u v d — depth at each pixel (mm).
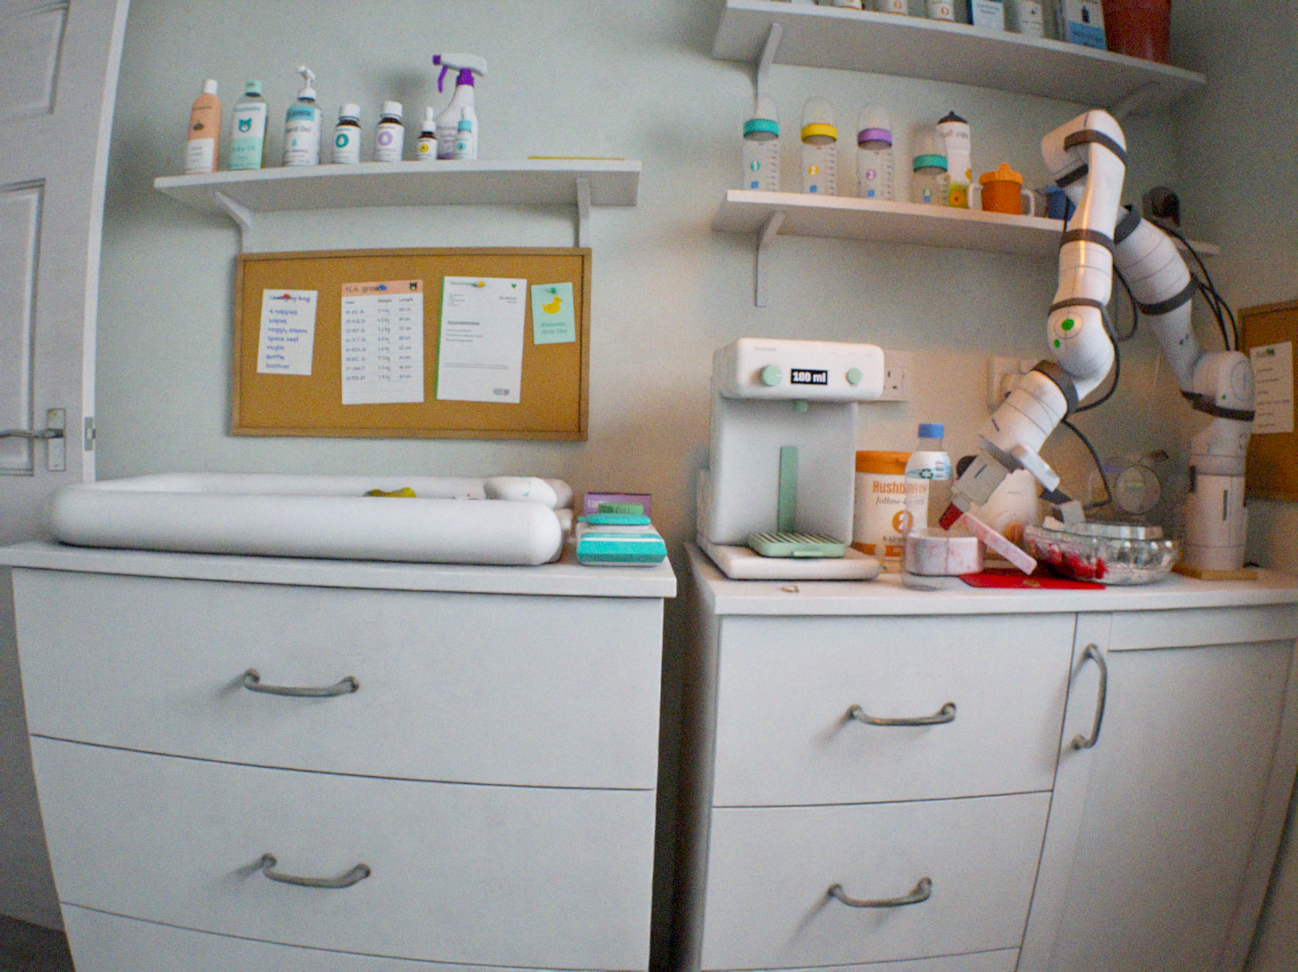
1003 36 1152
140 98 1350
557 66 1351
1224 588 967
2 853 1326
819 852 985
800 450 1140
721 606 948
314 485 1299
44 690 919
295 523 912
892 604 948
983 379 1394
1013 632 964
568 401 1383
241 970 949
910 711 971
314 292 1367
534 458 1404
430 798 927
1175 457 1404
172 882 939
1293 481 1071
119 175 1361
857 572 1034
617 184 1242
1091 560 998
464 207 1371
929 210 1176
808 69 1351
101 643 914
